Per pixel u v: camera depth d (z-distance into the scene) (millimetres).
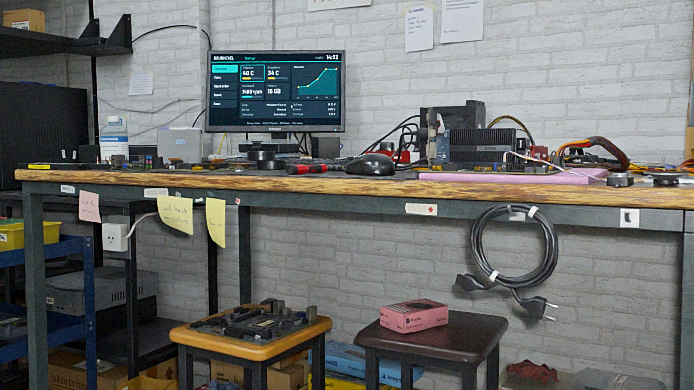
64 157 2553
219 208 1216
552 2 1722
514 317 1835
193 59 2307
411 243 1983
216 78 1998
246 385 1628
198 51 2292
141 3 2417
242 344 1315
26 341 1733
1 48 2612
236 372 2024
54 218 2867
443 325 1395
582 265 1730
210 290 2278
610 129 1671
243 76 1995
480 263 930
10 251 1682
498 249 1844
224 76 1998
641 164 1385
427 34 1905
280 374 1939
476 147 1042
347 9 2040
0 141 2320
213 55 2008
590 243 1715
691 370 829
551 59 1733
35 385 1548
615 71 1655
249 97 1985
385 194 1025
